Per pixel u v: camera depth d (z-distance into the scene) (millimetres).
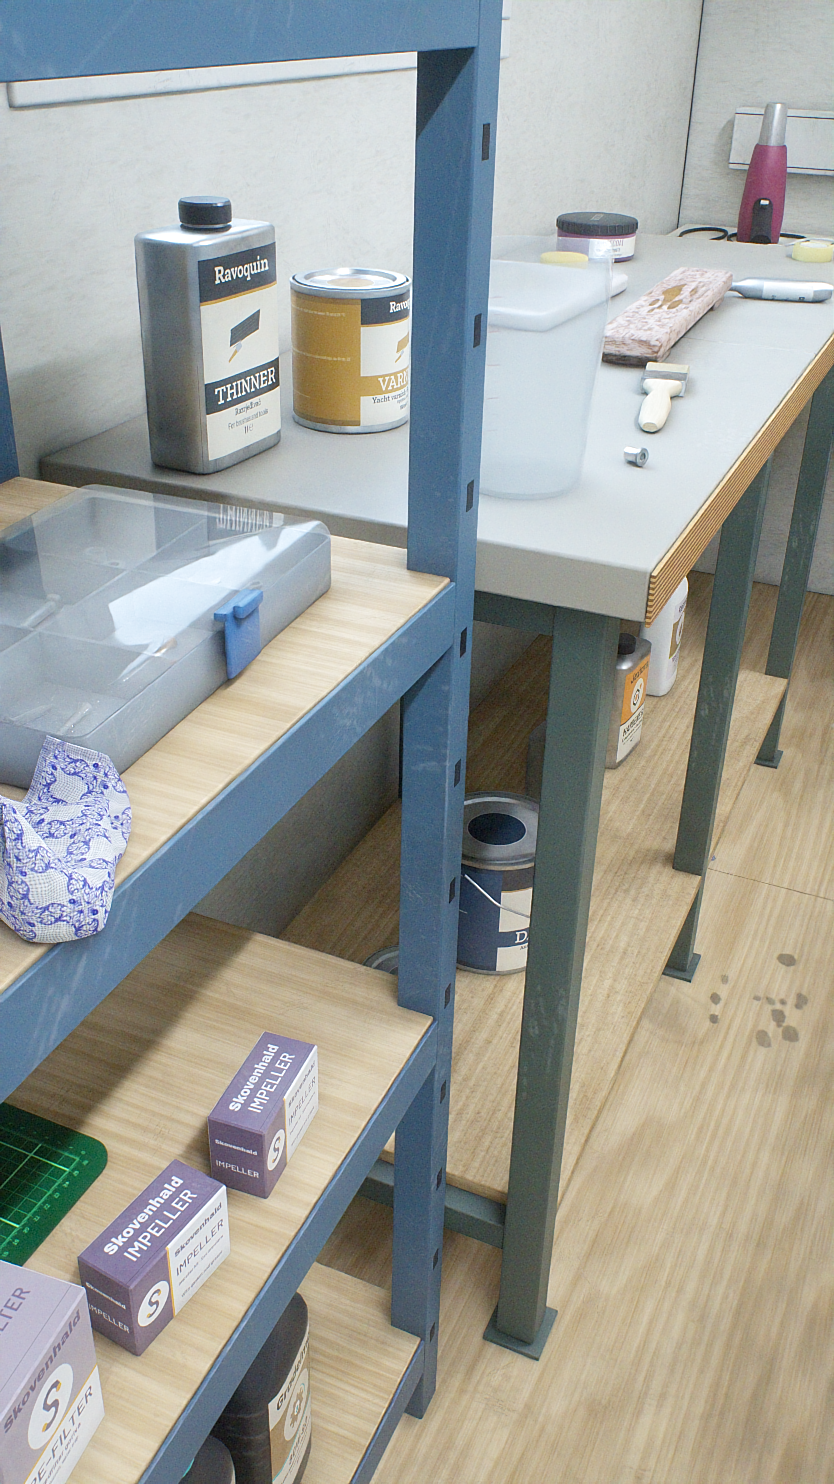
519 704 2140
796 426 2851
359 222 1459
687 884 1719
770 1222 1460
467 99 692
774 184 2473
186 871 586
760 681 2230
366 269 1134
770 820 2168
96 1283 738
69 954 514
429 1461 1215
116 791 584
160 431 1011
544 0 1814
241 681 697
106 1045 969
